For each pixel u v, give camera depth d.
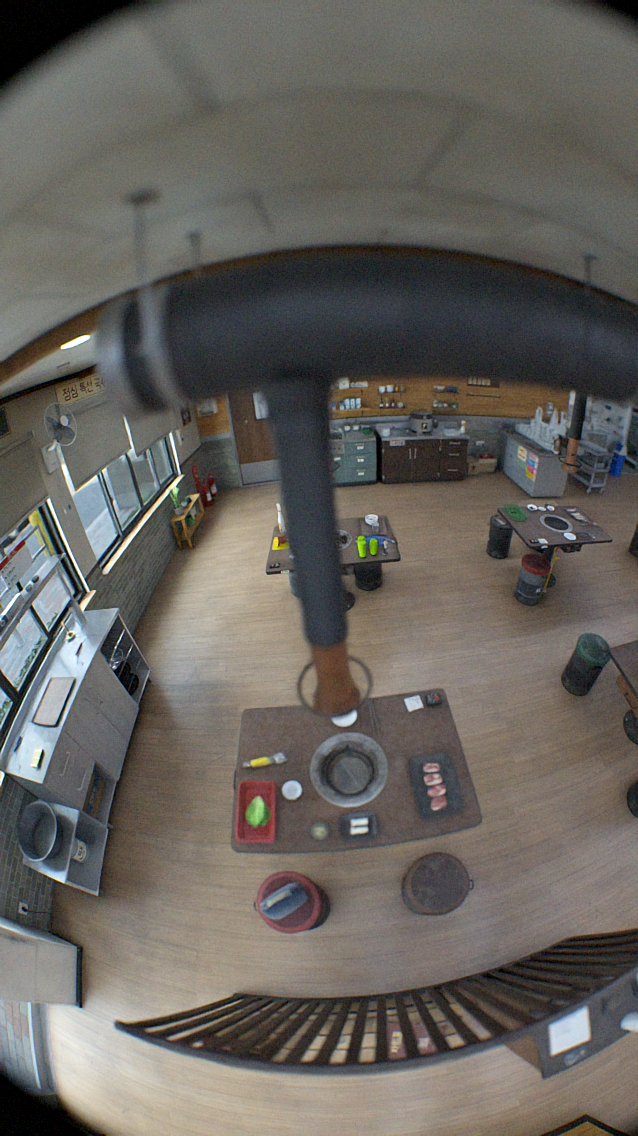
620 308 0.484
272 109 0.142
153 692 2.716
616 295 0.824
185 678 2.865
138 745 2.278
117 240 0.349
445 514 5.146
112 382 0.441
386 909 1.473
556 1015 0.354
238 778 1.506
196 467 5.531
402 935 1.335
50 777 1.237
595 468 5.521
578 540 3.153
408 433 5.753
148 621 3.466
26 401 1.580
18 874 0.887
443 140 0.220
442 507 5.331
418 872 1.339
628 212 0.258
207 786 2.086
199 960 1.097
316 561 0.790
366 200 0.443
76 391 2.211
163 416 4.137
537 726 2.392
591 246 0.477
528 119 0.133
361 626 3.371
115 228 0.300
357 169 0.316
